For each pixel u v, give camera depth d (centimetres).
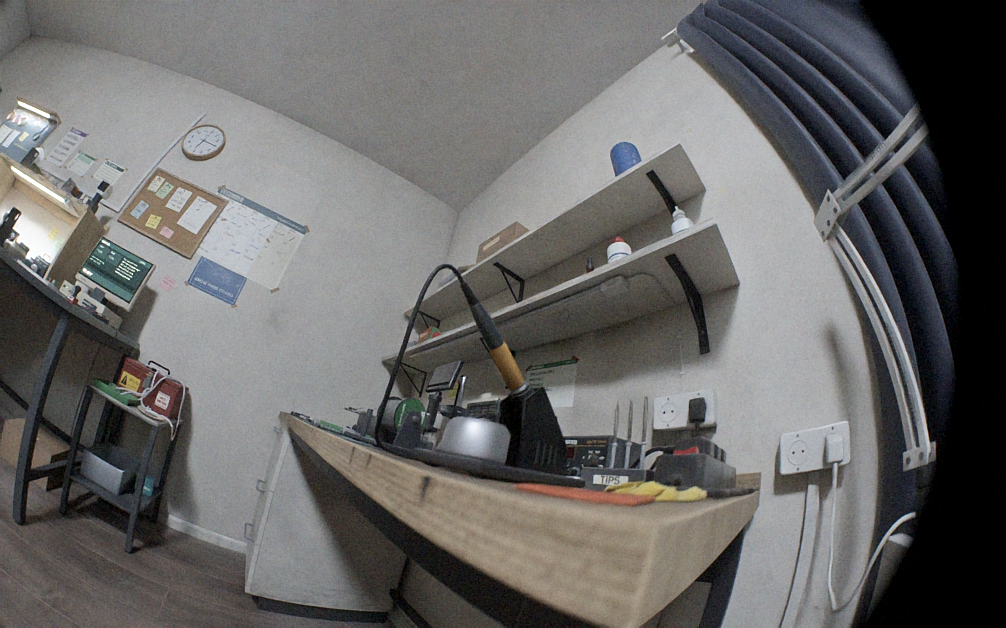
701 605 26.0
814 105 20.4
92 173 104.3
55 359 48.7
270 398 139.2
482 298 148.4
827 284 26.8
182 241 131.8
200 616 50.5
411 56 133.2
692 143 67.2
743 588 21.3
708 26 46.6
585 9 86.4
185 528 97.0
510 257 115.8
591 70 113.3
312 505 92.9
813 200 30.3
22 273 41.6
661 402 53.9
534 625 7.9
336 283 172.9
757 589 18.8
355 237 186.5
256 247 153.7
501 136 167.9
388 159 205.7
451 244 221.2
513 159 180.7
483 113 157.0
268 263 155.3
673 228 56.5
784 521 21.6
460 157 190.6
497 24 107.2
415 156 198.4
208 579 72.7
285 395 143.4
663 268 53.7
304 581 81.5
